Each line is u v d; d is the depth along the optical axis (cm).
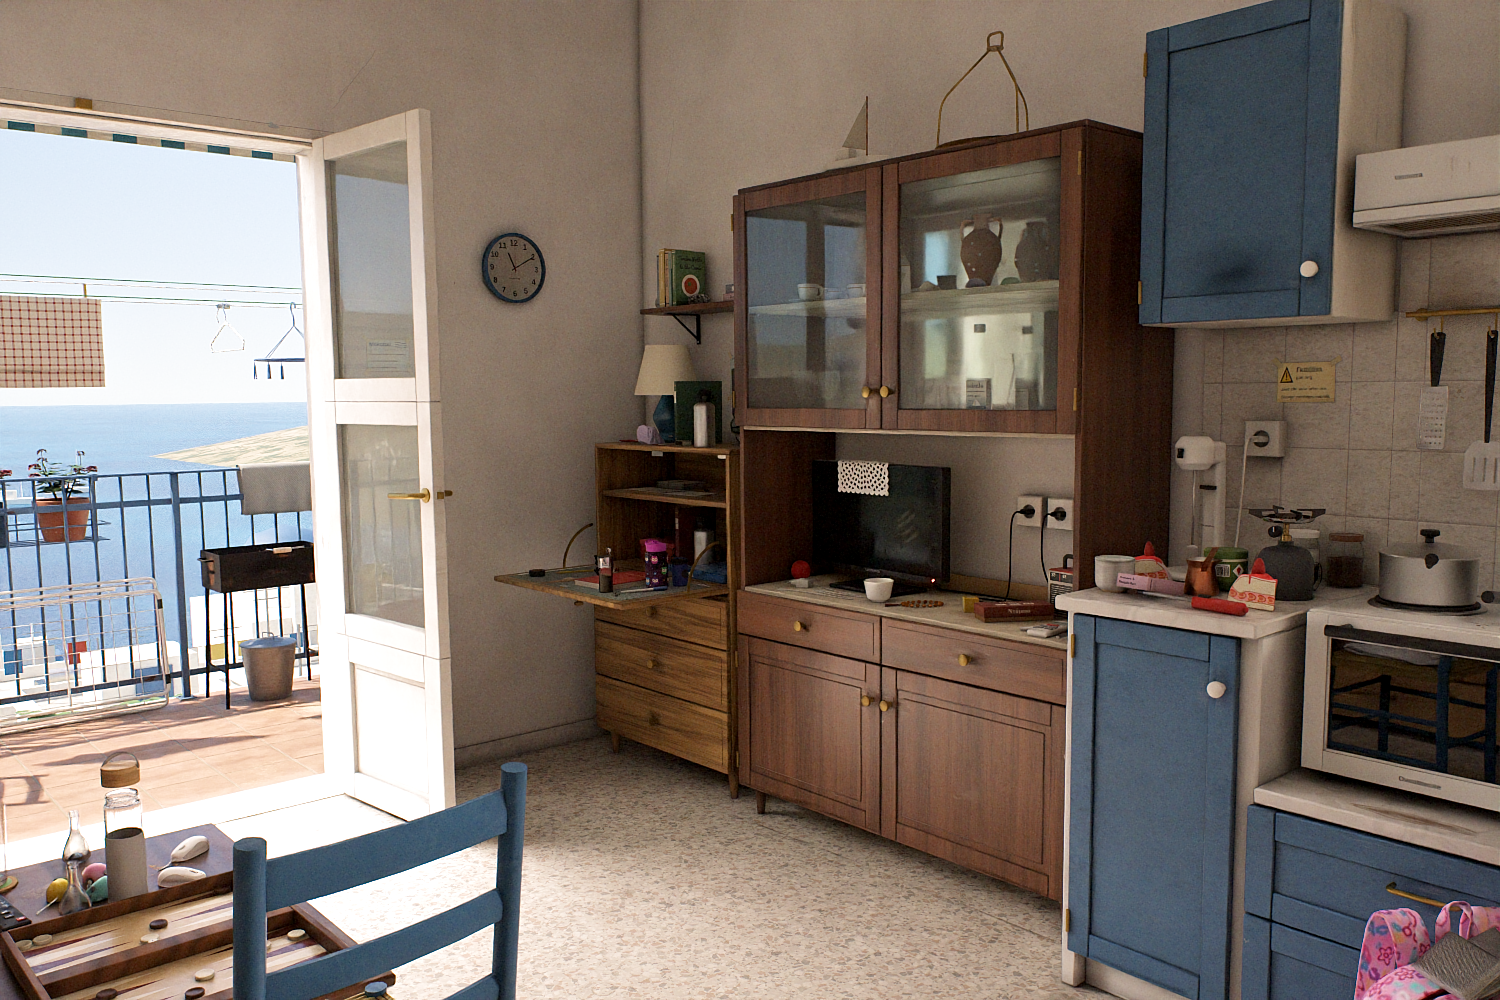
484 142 412.4
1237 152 248.6
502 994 146.0
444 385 409.0
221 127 355.6
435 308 339.0
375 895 316.0
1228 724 229.7
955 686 303.6
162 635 506.7
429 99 398.1
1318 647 227.4
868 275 315.4
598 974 272.0
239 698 522.1
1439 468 252.8
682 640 394.8
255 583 505.1
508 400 425.7
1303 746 231.0
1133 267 281.8
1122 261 278.5
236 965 119.8
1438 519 253.7
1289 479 277.0
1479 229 242.0
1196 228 256.5
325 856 123.8
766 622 356.5
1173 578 271.7
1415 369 254.9
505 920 144.1
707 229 429.2
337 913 305.3
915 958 278.2
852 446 383.0
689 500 391.4
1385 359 259.2
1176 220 259.9
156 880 223.5
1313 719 229.2
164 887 220.3
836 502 366.9
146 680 512.0
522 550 433.9
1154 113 261.1
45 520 491.2
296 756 437.7
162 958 188.6
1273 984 227.4
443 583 346.7
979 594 346.0
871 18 363.5
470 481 418.1
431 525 344.2
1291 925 223.2
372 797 380.7
